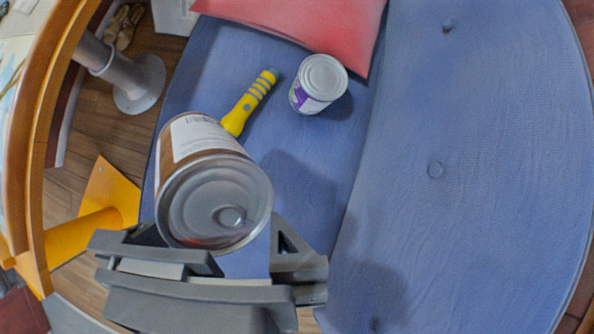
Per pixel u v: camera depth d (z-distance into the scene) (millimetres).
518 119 129
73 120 696
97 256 88
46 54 92
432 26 267
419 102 285
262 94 363
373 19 322
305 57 399
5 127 84
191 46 369
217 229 129
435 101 255
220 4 299
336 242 418
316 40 338
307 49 399
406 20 328
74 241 435
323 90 301
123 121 765
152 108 784
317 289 113
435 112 253
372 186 344
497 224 134
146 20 740
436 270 184
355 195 389
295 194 422
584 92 51
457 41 220
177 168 101
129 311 62
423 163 257
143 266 81
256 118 394
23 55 83
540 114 104
